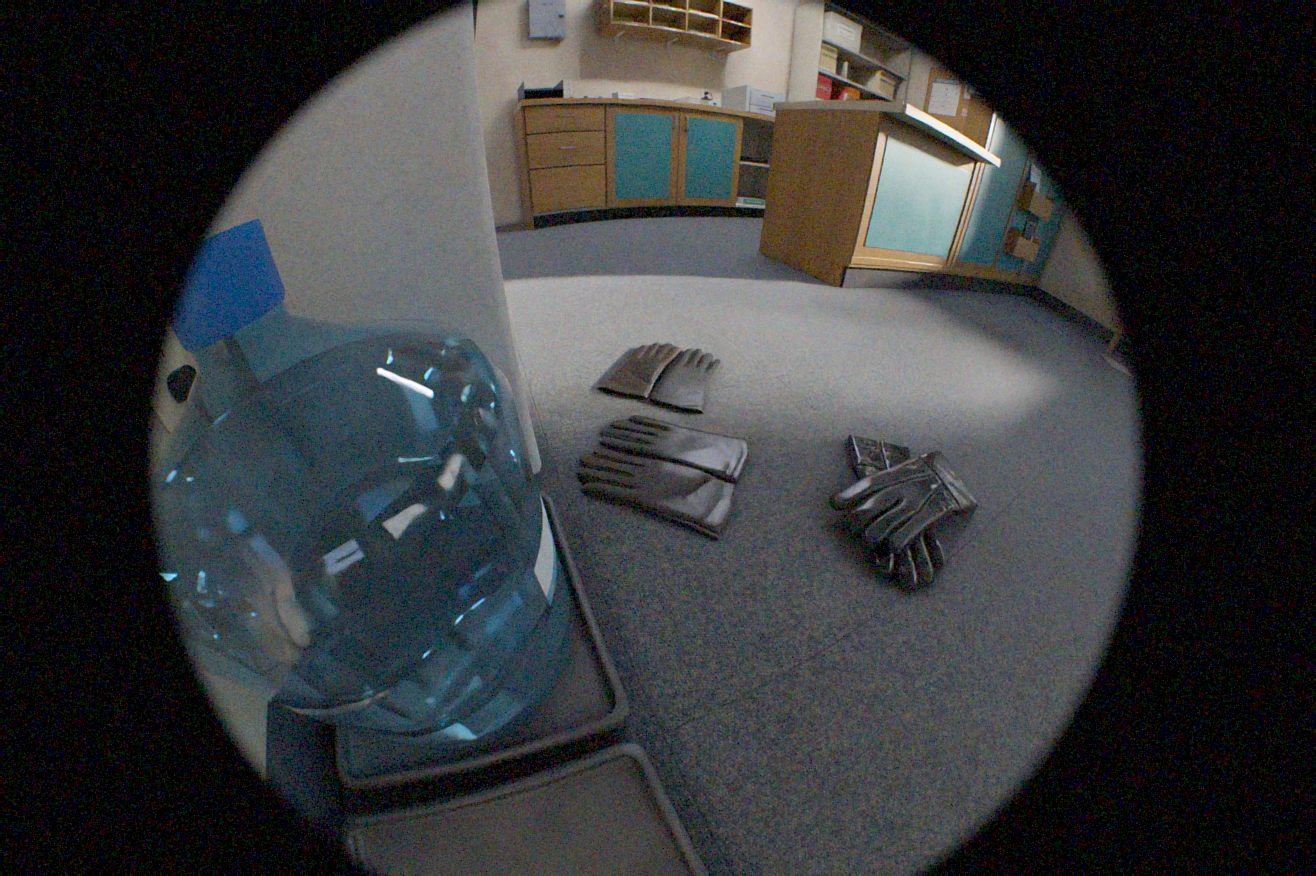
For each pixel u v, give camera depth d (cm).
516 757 26.8
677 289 119.1
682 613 41.7
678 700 34.5
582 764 26.0
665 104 182.7
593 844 22.0
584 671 33.5
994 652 34.4
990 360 97.5
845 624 39.8
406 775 23.4
